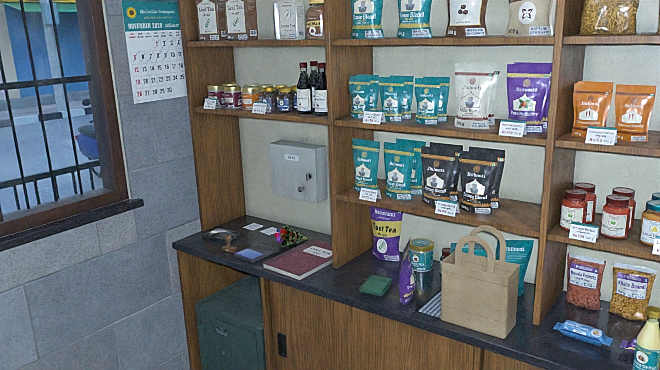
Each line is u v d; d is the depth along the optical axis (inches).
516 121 63.30
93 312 86.68
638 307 66.62
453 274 66.07
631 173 66.60
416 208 73.79
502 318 63.51
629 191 63.41
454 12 65.99
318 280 80.44
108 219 86.55
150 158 91.29
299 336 85.26
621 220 60.59
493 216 69.84
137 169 89.75
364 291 75.64
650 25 61.86
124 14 83.66
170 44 91.06
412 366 72.27
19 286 76.94
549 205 62.75
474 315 65.68
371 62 83.95
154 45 88.63
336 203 81.52
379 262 85.81
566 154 65.96
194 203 100.23
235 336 94.87
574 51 62.37
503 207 73.05
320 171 93.13
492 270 62.88
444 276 66.82
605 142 57.76
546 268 65.67
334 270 83.54
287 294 84.61
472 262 68.64
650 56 62.57
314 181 92.68
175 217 97.16
